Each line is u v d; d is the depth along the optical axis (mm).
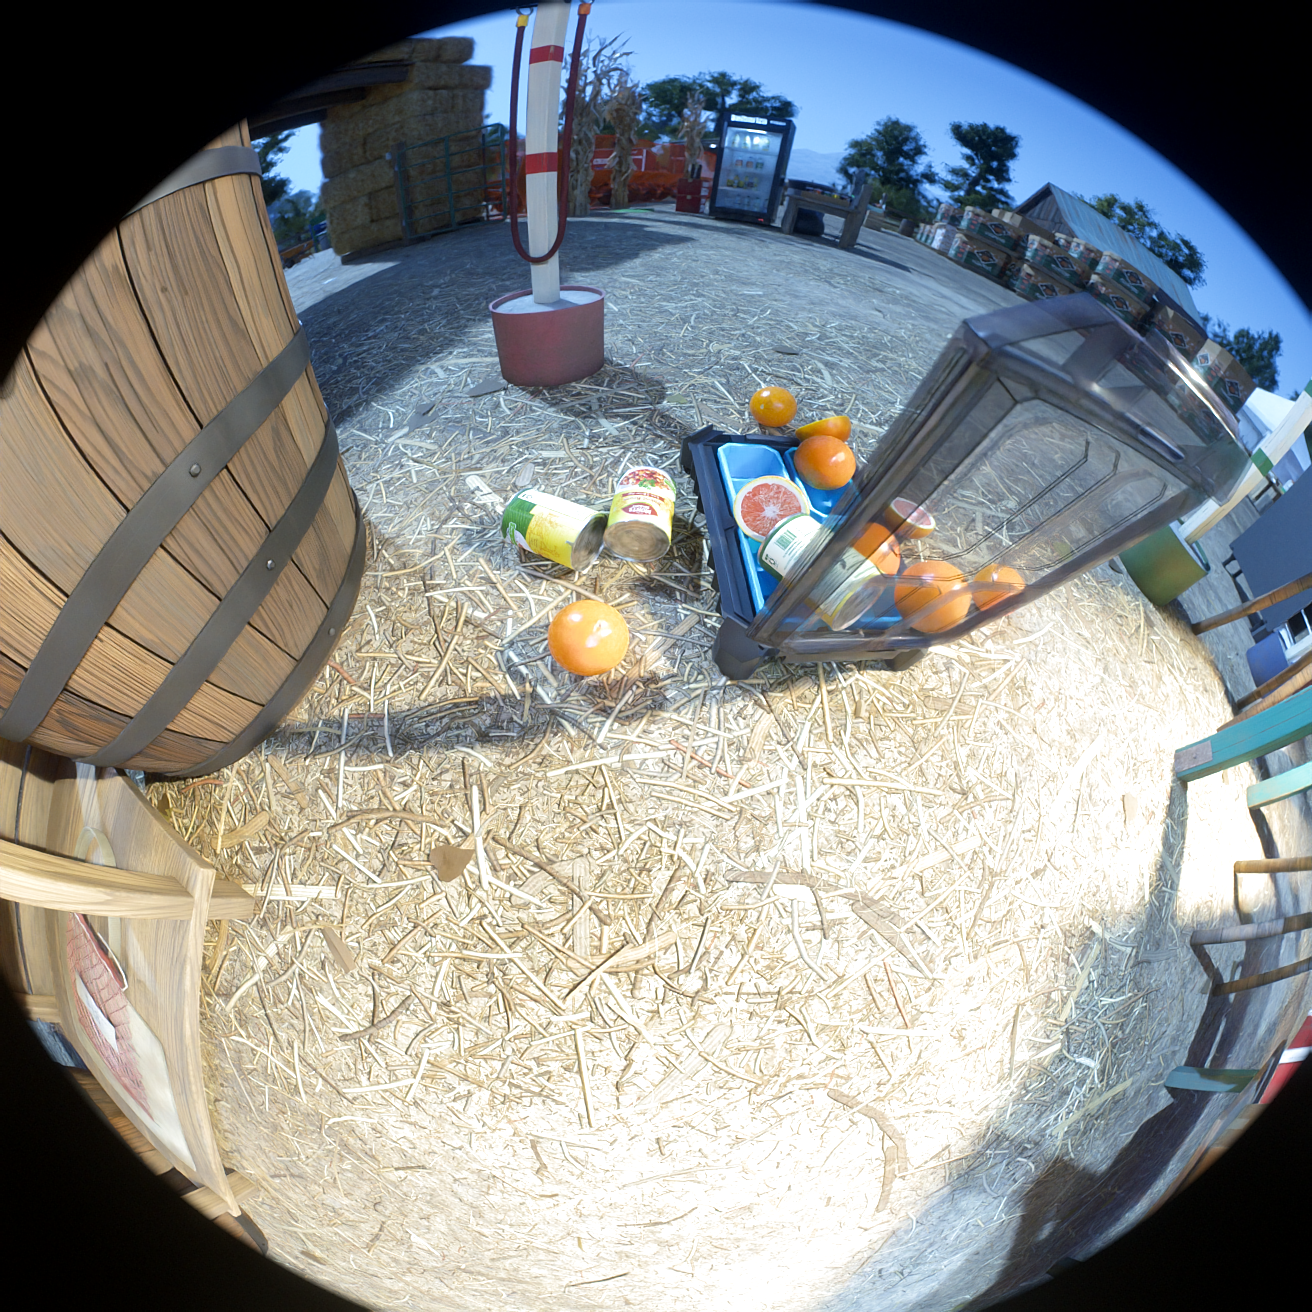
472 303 950
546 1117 261
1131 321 3259
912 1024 323
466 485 563
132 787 248
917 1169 222
